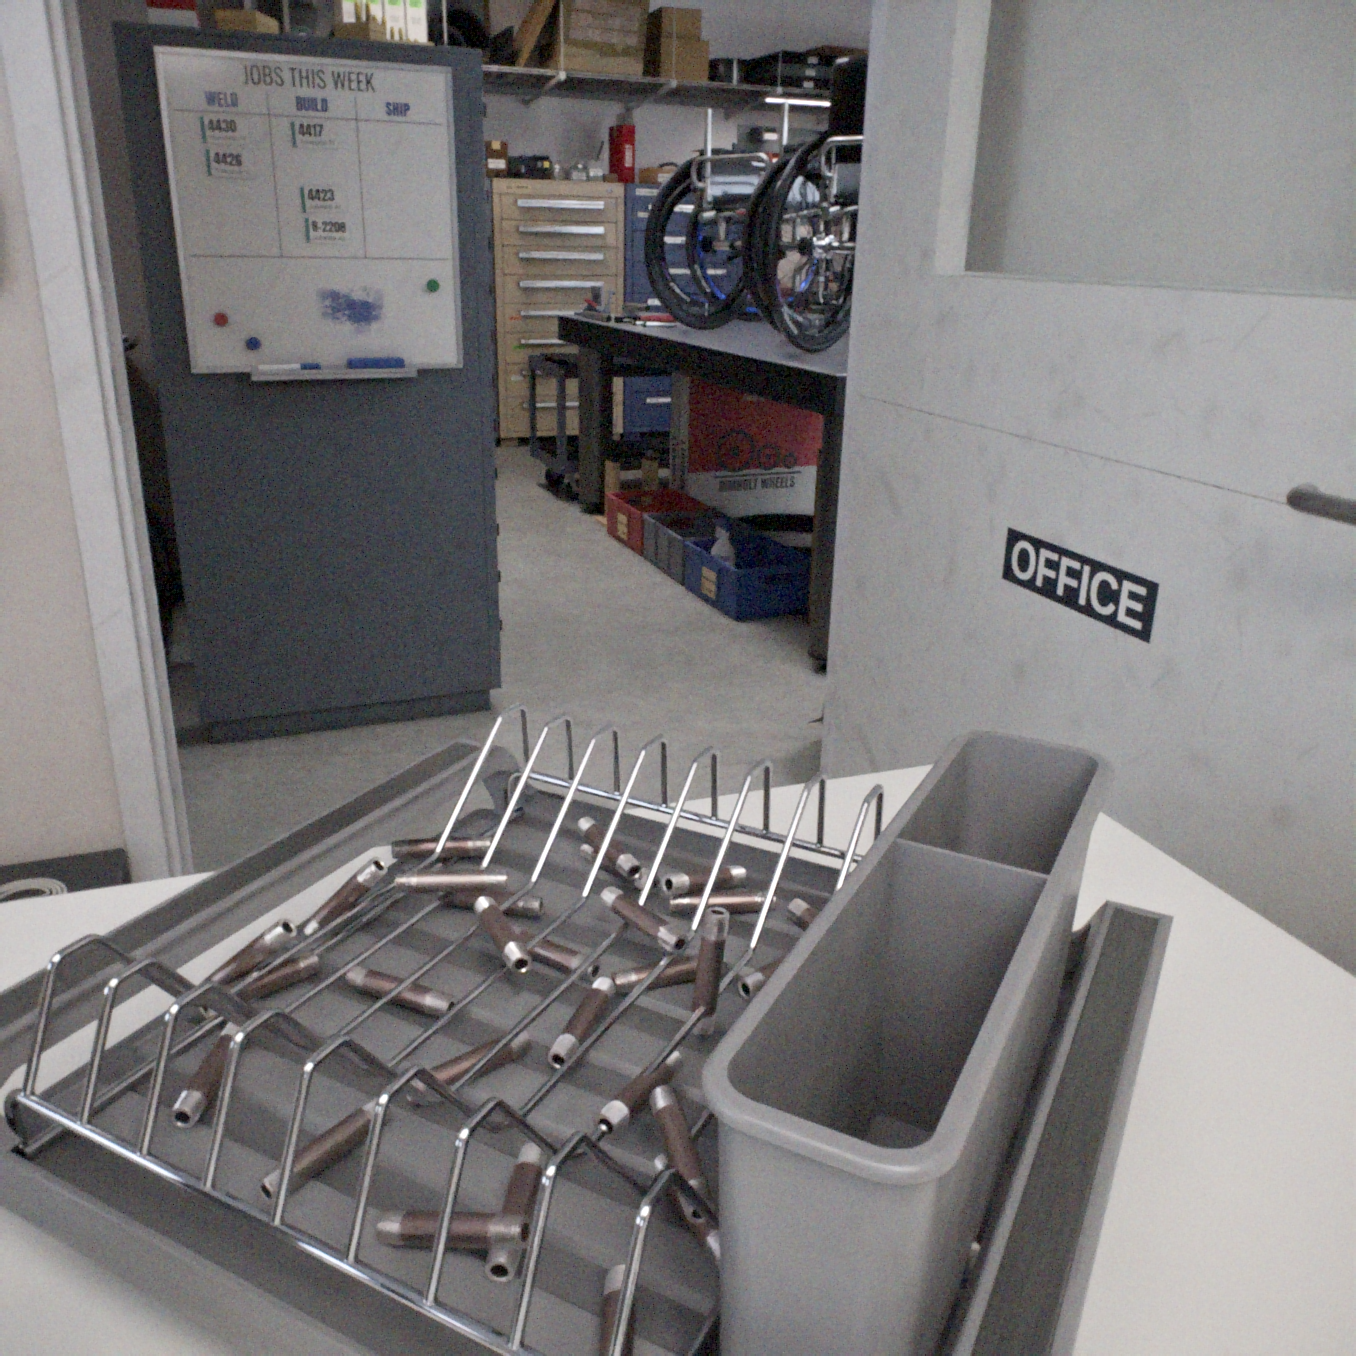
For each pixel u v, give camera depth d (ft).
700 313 14.135
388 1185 1.304
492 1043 1.472
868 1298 0.886
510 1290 1.165
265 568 8.799
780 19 24.003
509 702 10.064
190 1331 1.287
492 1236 1.158
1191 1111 1.648
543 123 22.955
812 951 1.075
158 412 12.024
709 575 12.785
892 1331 0.901
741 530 14.203
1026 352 4.092
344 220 8.186
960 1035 1.315
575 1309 1.146
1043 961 1.265
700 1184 1.181
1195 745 3.522
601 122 23.353
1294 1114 1.646
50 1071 1.680
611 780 8.649
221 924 1.571
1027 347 4.084
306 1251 1.095
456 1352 1.110
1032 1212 1.098
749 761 9.013
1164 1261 1.402
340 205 8.146
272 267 8.123
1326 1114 1.647
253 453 8.506
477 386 8.947
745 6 23.661
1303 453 3.061
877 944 1.281
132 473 4.408
